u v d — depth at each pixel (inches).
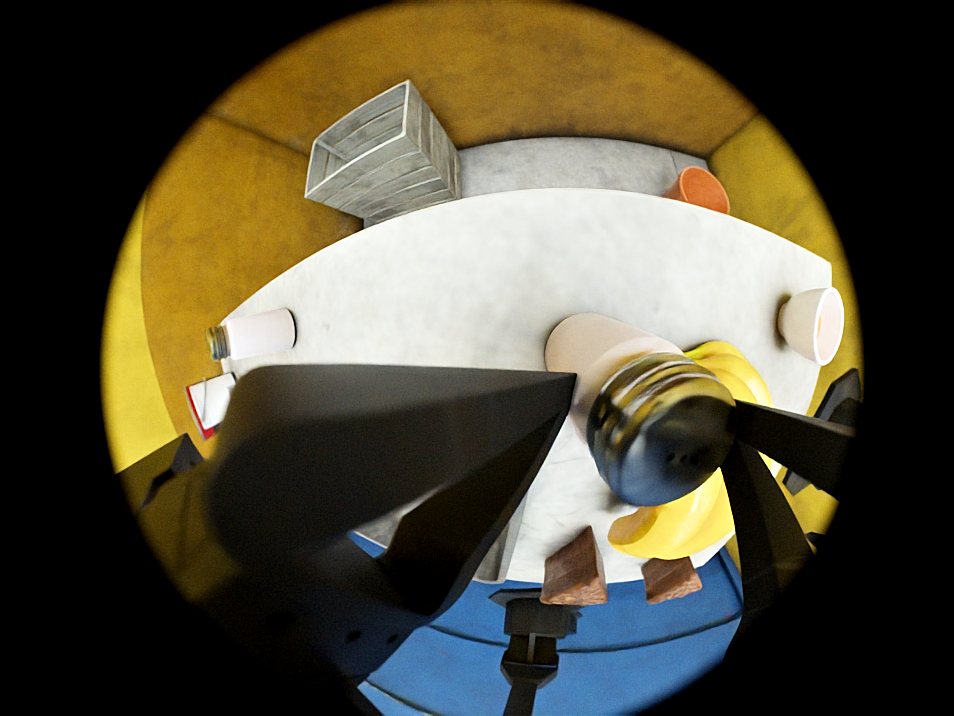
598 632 12.78
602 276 4.55
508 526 5.19
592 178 26.36
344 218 33.86
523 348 5.61
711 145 11.73
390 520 9.76
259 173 13.26
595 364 2.19
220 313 14.79
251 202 14.39
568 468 6.30
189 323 10.51
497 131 24.64
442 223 5.14
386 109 14.91
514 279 5.16
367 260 6.02
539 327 5.35
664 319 4.35
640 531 3.14
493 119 21.41
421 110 15.17
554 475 6.51
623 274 4.38
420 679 7.99
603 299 4.71
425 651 12.23
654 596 4.72
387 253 5.79
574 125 20.73
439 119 20.60
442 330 6.06
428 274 5.68
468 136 25.90
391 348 6.70
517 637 7.52
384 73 9.15
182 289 8.77
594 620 14.84
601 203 3.96
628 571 7.40
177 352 9.20
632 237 4.01
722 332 3.81
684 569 4.17
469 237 5.10
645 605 14.06
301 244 25.94
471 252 5.21
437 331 6.10
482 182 31.57
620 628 12.18
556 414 2.07
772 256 2.31
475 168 30.82
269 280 21.71
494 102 17.34
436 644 13.51
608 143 22.46
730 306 3.51
